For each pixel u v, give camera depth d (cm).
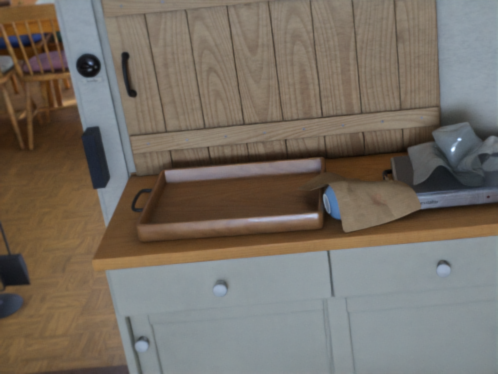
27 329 343.0
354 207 189.2
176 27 210.6
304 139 223.5
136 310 197.2
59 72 503.8
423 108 219.4
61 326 342.6
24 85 508.2
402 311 201.7
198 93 217.9
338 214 190.1
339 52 213.7
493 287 198.3
